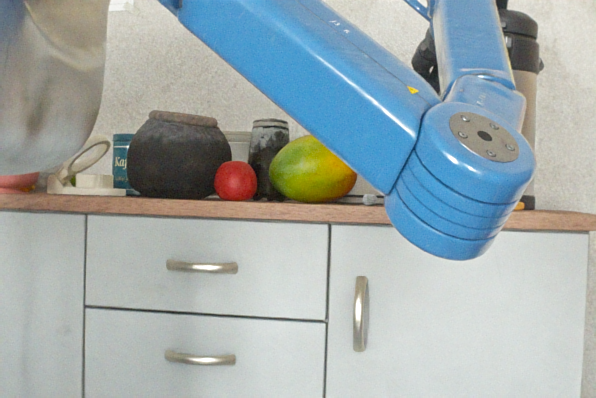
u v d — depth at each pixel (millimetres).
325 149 1559
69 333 1549
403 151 853
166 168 1560
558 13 1852
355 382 1460
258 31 923
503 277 1419
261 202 1509
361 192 1709
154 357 1521
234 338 1496
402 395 1446
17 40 937
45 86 1019
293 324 1478
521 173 822
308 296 1474
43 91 1015
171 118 1584
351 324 1461
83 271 1545
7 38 922
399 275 1448
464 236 846
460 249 856
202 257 1506
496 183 809
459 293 1431
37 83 987
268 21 912
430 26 1276
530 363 1410
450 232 843
